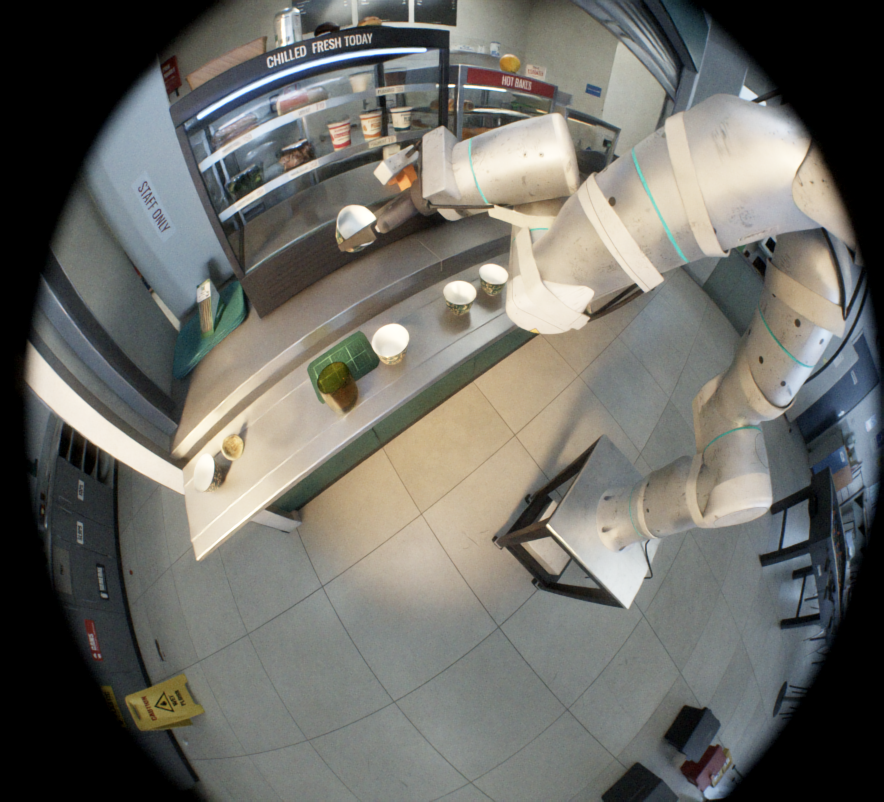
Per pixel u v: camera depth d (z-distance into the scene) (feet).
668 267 0.514
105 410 0.668
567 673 3.011
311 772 1.765
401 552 3.934
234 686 2.309
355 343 2.129
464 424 4.925
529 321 1.044
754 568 3.178
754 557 3.318
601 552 1.715
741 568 3.294
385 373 2.018
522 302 0.925
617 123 3.603
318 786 1.603
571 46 3.512
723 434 0.778
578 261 0.692
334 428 1.810
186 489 1.477
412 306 2.339
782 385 0.395
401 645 3.271
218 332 1.920
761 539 3.489
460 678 3.056
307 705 2.533
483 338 2.195
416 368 2.044
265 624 3.097
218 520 1.424
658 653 2.902
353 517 4.125
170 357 1.809
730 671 2.061
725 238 0.302
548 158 0.642
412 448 4.697
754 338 0.494
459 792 1.906
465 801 1.783
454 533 4.101
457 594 3.679
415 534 4.071
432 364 2.064
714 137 0.169
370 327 2.222
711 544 3.738
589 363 5.675
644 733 2.059
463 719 2.703
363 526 4.074
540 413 5.072
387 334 2.033
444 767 2.208
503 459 4.659
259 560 3.599
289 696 2.543
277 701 2.429
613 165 0.463
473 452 4.701
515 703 2.824
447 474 4.519
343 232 1.434
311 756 1.979
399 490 4.368
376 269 2.315
